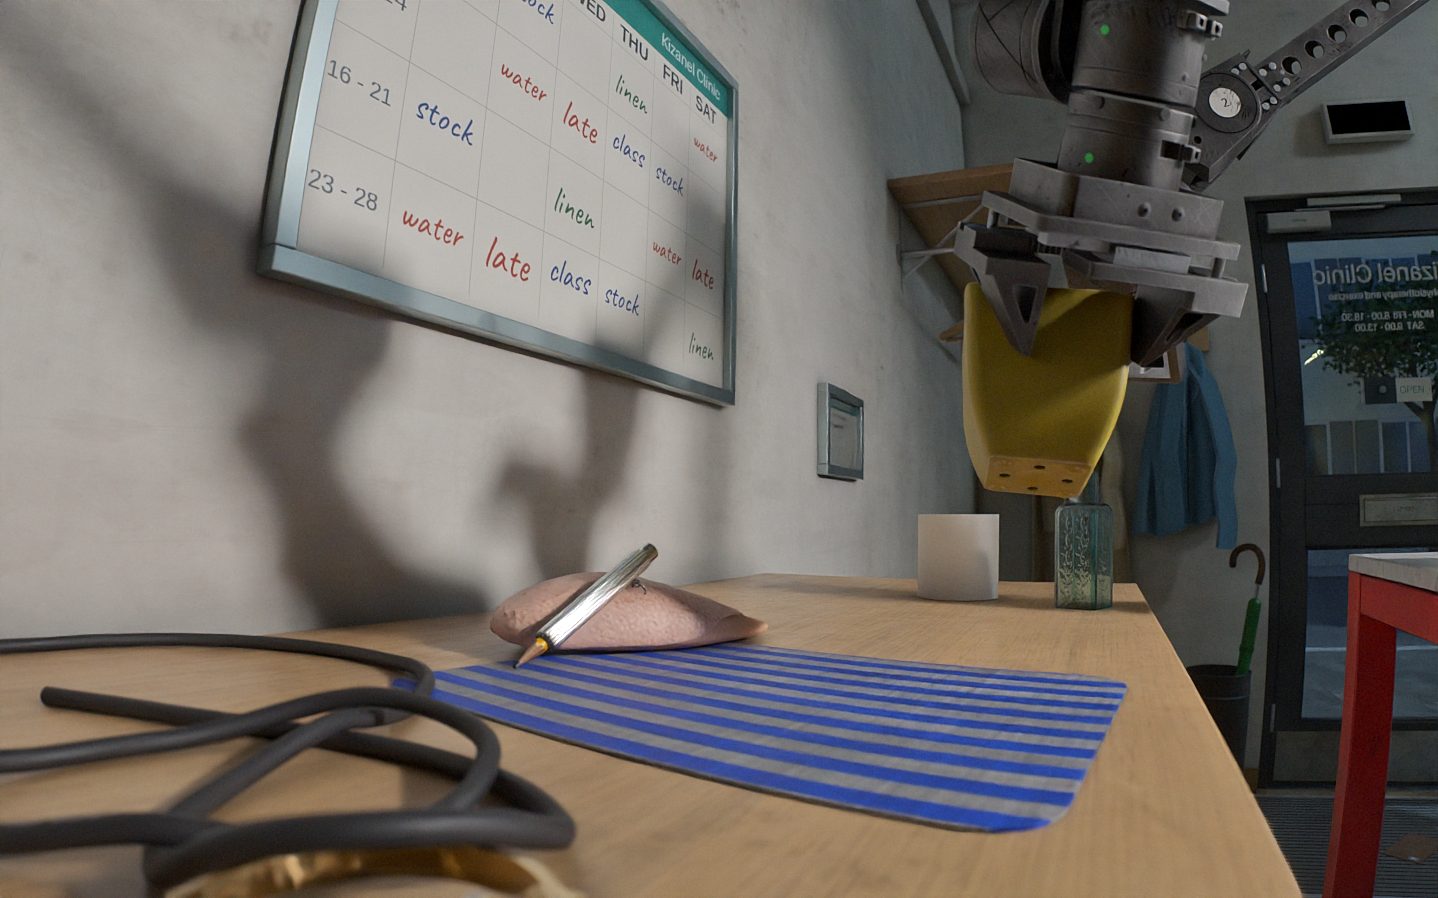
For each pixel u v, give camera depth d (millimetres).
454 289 565
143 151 359
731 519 987
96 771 172
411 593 530
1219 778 193
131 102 350
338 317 482
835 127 1442
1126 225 307
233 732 210
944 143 2561
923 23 2401
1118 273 313
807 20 1332
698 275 910
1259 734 2274
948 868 154
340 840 109
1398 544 2160
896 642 467
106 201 342
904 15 2127
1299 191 2362
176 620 375
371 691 231
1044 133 2822
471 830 122
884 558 1639
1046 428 359
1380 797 558
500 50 608
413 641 425
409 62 521
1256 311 2419
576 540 703
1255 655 2317
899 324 1818
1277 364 2417
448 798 171
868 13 1740
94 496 338
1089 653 409
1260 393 2395
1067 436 356
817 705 303
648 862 160
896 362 1777
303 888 115
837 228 1419
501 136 611
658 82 838
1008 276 338
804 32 1313
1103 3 286
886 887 147
